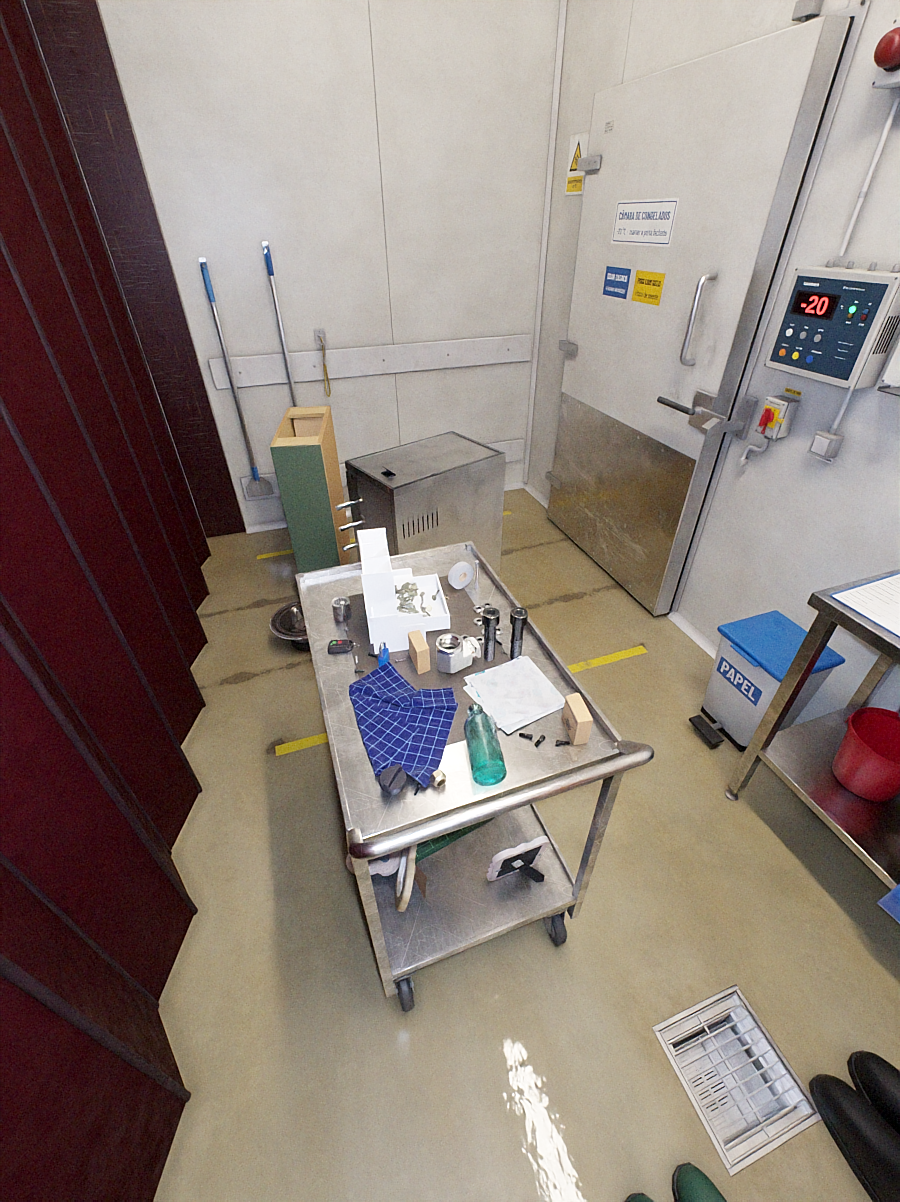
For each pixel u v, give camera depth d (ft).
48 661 3.956
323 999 4.590
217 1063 4.247
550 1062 4.236
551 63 8.696
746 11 5.689
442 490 6.818
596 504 9.785
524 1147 3.851
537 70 8.685
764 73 5.295
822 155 5.278
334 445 9.448
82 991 3.138
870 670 5.632
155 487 7.851
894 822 4.846
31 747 3.185
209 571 10.175
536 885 4.604
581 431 9.750
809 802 5.061
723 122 5.822
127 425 7.196
